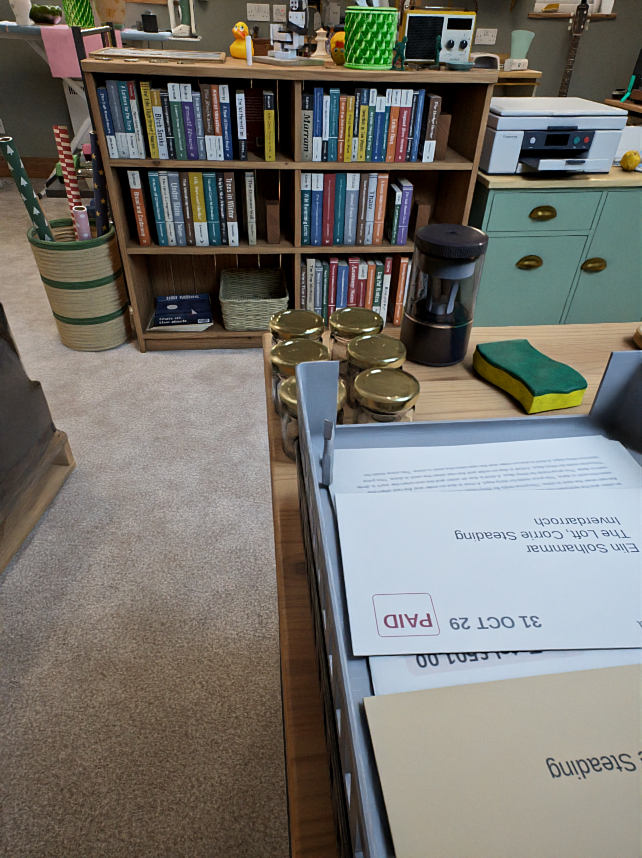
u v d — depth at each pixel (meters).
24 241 3.028
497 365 0.582
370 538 0.320
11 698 1.054
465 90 1.880
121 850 0.874
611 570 0.307
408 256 2.108
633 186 1.944
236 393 1.905
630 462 0.387
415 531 0.325
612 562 0.312
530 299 2.160
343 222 1.927
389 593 0.290
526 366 0.579
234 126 1.980
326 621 0.249
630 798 0.219
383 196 1.885
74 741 0.996
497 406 0.564
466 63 1.737
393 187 1.925
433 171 2.148
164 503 1.470
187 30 3.336
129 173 1.757
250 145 1.874
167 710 1.041
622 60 4.094
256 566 1.312
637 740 0.236
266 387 0.584
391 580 0.296
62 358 2.055
